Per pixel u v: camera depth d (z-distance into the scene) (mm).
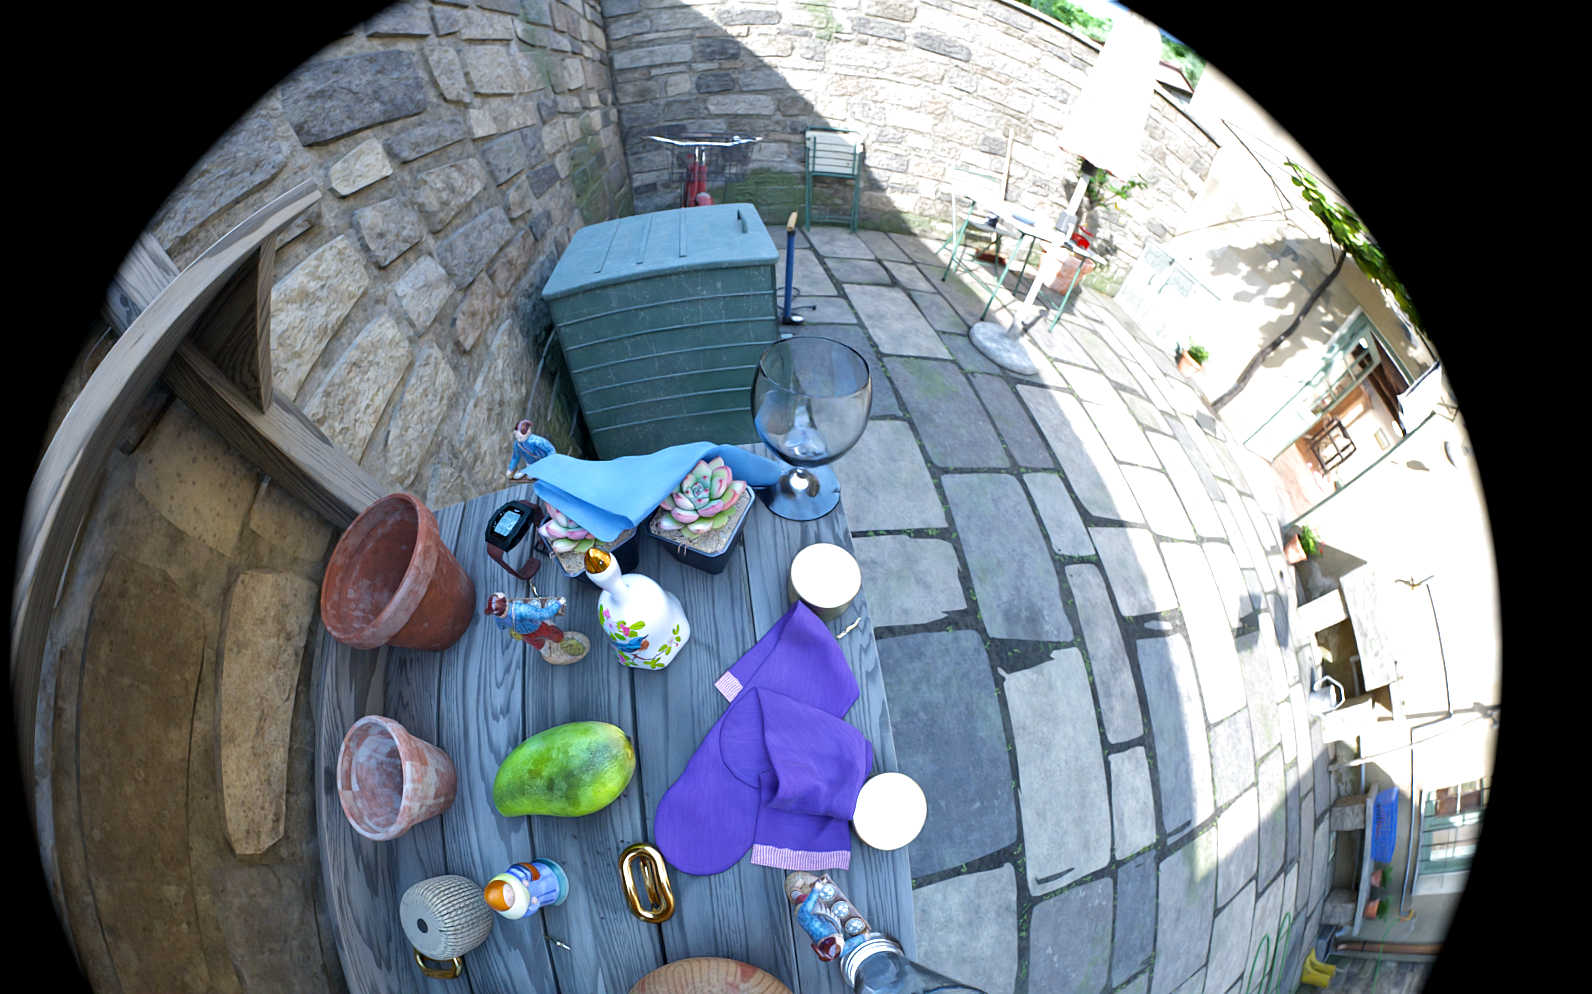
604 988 287
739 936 304
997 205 1185
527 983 284
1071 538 1370
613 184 1275
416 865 310
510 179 463
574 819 330
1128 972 902
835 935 205
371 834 235
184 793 99
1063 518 1395
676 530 333
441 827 325
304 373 207
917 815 297
